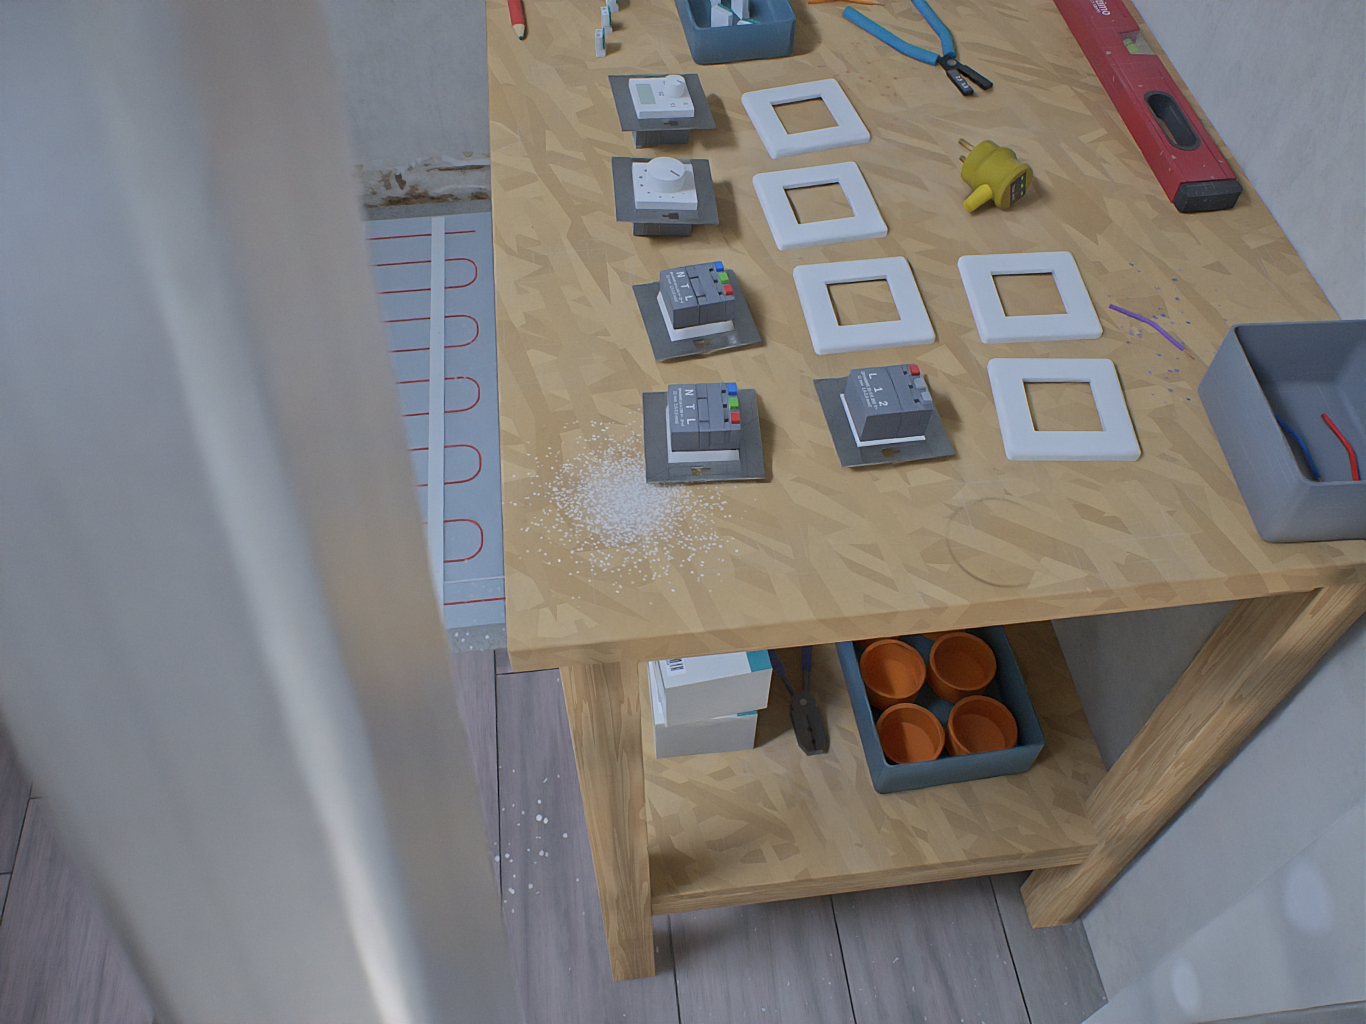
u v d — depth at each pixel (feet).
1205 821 3.515
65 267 0.180
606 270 2.734
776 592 2.195
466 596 5.495
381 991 0.290
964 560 2.240
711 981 4.416
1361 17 2.507
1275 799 3.125
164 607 0.217
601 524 2.289
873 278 2.701
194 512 0.206
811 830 3.833
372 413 0.298
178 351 0.190
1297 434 2.404
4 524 0.203
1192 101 3.151
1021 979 4.424
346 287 0.280
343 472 0.256
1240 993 2.965
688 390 2.354
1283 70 2.793
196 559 0.212
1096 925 4.423
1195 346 2.590
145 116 0.171
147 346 0.188
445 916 0.337
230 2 0.201
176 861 0.255
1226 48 3.020
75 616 0.216
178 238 0.181
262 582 0.218
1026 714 3.904
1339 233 2.646
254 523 0.211
